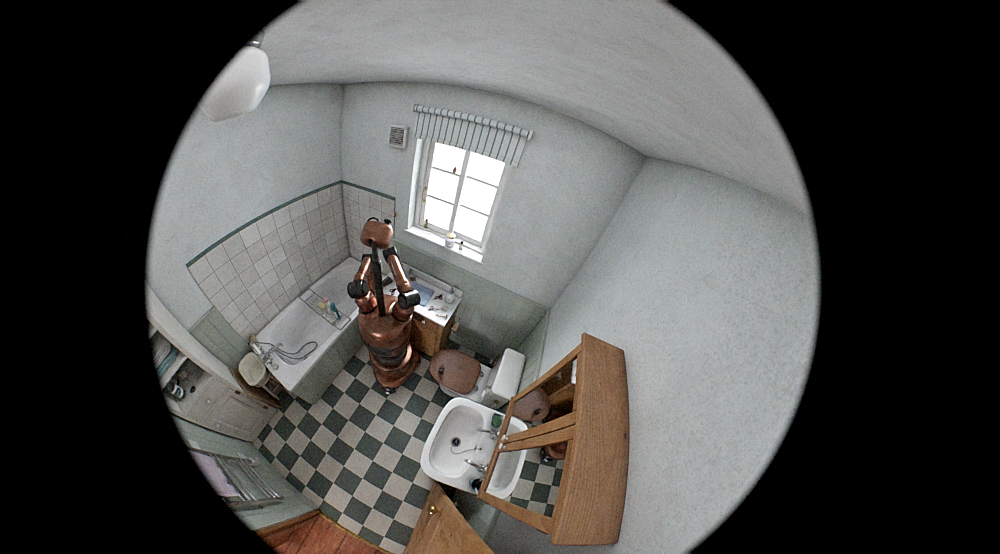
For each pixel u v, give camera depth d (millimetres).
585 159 959
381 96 1028
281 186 1035
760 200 179
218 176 527
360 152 1360
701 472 143
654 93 201
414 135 1149
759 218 185
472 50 321
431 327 1773
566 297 1401
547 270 1477
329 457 1168
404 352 1613
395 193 1508
